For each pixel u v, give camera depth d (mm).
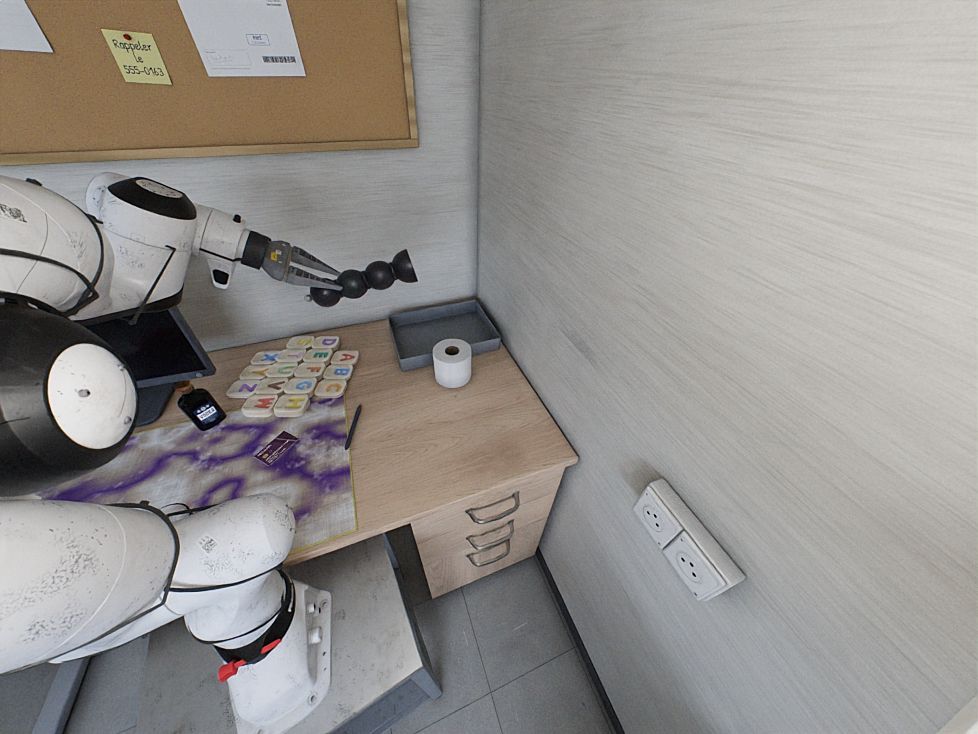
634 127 466
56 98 651
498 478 768
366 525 684
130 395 231
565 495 947
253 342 1115
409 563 1289
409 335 1155
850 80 267
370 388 970
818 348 325
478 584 1242
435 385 985
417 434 854
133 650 1084
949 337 249
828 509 347
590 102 532
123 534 278
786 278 337
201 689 573
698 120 383
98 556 250
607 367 640
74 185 742
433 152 952
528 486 862
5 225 228
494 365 1056
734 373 409
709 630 542
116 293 411
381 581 697
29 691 1009
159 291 482
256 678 520
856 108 267
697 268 424
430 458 803
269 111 769
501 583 1246
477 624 1153
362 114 832
